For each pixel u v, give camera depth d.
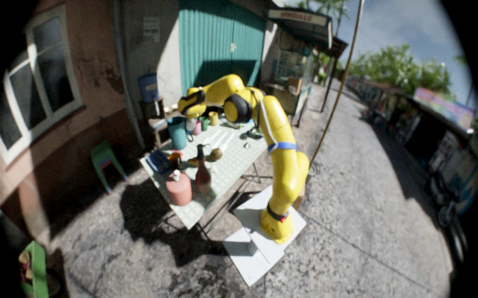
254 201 0.811
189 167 0.794
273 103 0.426
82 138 0.964
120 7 0.704
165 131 2.132
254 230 0.677
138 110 1.570
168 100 1.939
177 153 0.721
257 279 0.917
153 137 1.967
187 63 1.976
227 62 2.736
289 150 0.443
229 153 0.924
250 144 1.023
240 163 0.864
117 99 1.240
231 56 2.733
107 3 0.555
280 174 0.449
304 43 6.606
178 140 0.844
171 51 1.580
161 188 0.659
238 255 1.061
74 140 0.868
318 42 2.710
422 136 3.084
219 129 1.124
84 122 0.938
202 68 2.286
